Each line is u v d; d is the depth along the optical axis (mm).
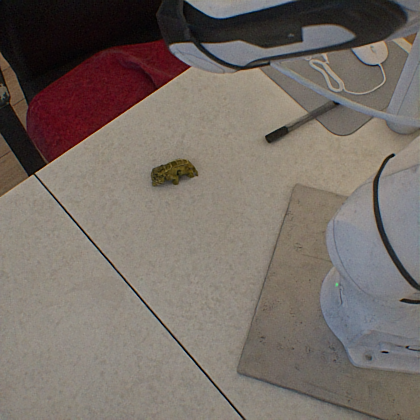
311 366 911
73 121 1380
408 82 974
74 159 1065
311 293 955
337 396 893
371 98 1105
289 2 480
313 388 898
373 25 453
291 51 536
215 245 999
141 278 978
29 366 925
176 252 994
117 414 896
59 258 993
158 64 1446
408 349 892
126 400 904
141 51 1463
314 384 901
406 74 970
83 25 1368
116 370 921
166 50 1457
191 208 1025
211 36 561
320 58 1142
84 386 912
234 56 577
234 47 561
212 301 961
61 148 1352
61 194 1038
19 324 951
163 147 1072
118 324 949
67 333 944
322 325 935
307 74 1128
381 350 878
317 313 942
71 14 1334
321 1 454
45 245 1002
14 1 1262
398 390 896
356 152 1064
